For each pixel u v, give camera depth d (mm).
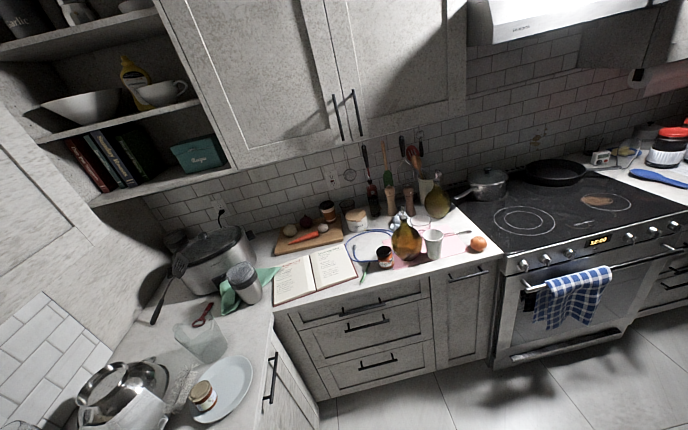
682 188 1133
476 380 1487
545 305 1166
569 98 1421
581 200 1206
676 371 1336
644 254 1116
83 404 735
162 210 1420
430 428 1349
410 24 889
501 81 1328
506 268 1053
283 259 1300
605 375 1383
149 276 1291
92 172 1071
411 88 990
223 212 1448
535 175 1459
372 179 1499
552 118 1464
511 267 1052
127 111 1162
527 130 1479
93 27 787
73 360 880
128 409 749
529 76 1334
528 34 812
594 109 1471
